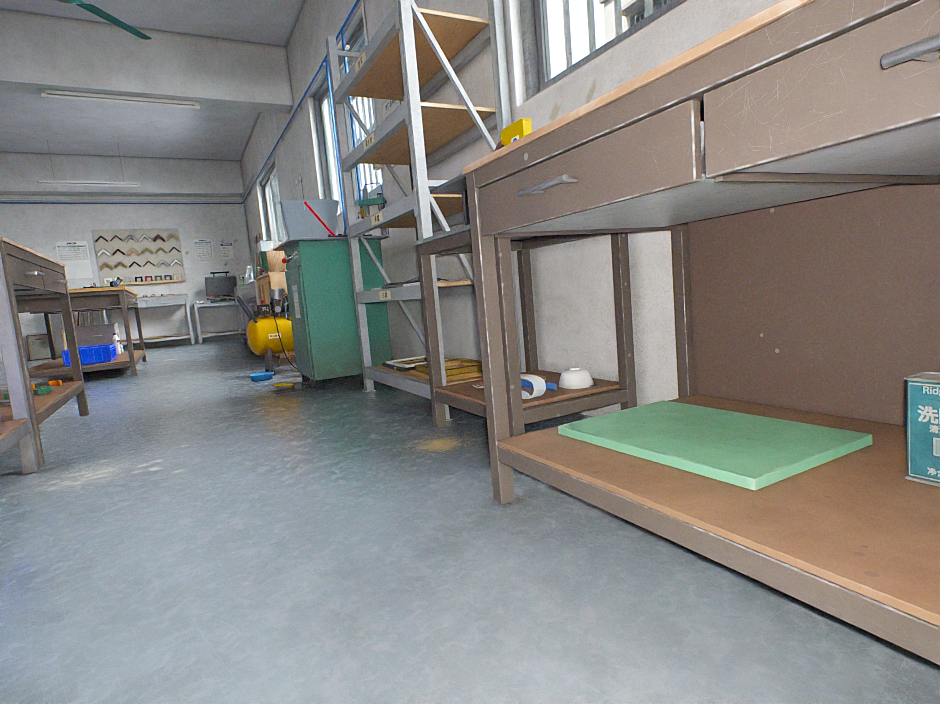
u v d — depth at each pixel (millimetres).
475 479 1533
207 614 973
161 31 5245
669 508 858
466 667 776
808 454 986
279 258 5092
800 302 1325
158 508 1531
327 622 914
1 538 1421
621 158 855
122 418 2977
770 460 972
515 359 1629
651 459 1080
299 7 5021
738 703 674
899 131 588
